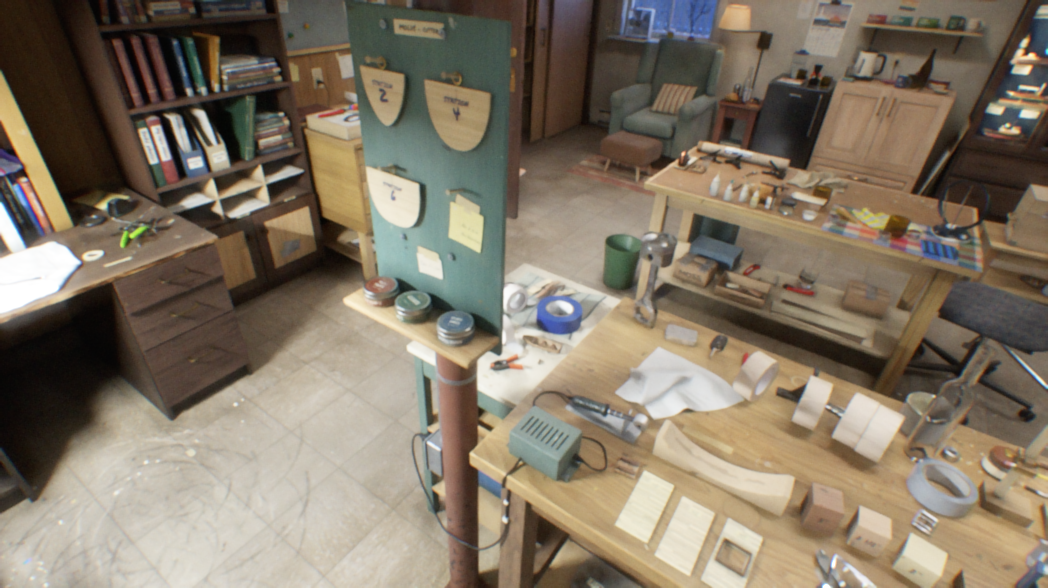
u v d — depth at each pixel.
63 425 2.222
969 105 4.292
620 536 1.037
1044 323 2.288
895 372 2.449
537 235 3.821
